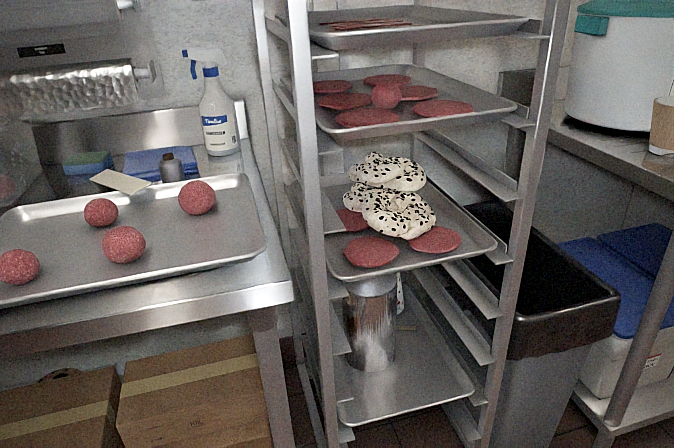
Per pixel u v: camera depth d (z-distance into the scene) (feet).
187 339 4.887
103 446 3.293
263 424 3.503
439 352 3.845
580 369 3.622
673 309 3.869
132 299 1.998
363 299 3.326
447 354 3.770
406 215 2.981
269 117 3.519
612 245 4.789
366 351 3.578
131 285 2.093
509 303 2.916
